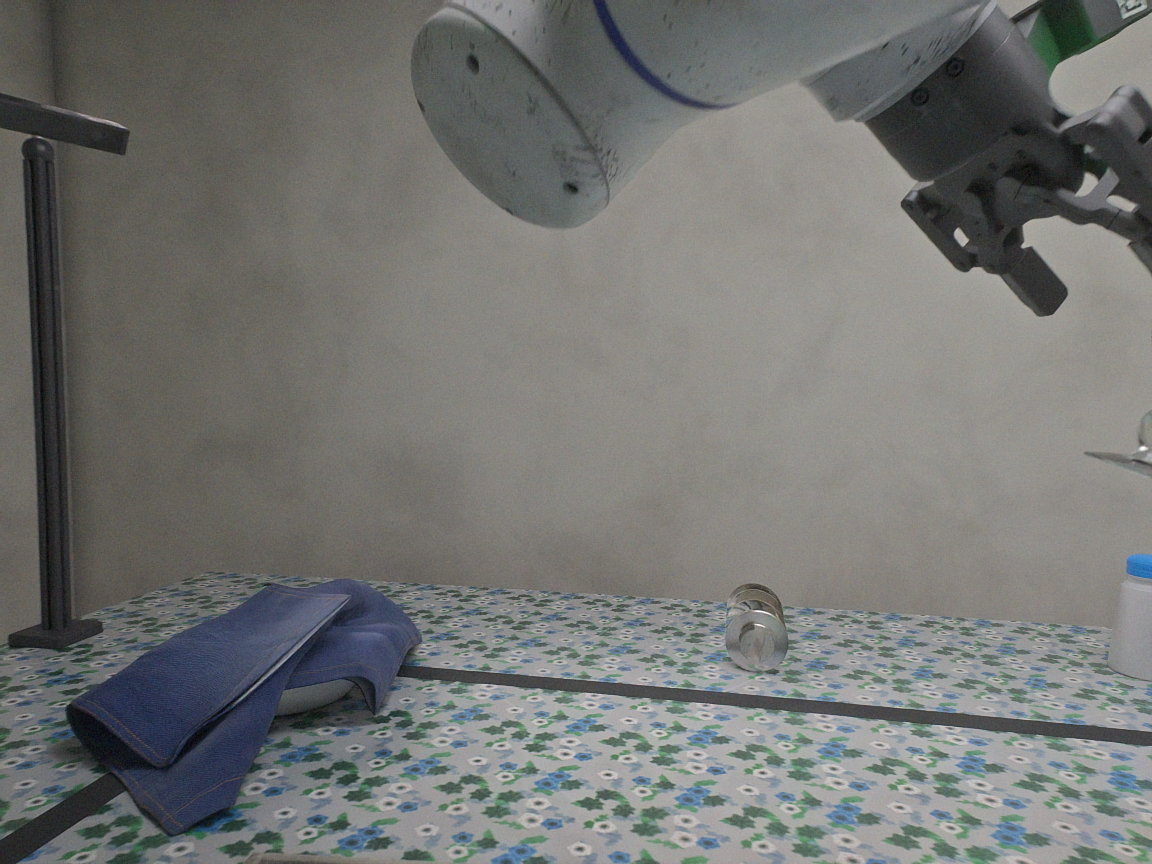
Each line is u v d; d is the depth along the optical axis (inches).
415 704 28.62
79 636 35.22
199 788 21.58
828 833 20.82
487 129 13.40
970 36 15.43
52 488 34.75
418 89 13.84
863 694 29.79
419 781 23.27
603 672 31.73
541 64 11.99
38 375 34.55
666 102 12.65
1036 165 16.50
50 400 34.52
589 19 11.96
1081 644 35.64
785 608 40.56
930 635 36.59
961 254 19.87
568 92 12.14
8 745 25.62
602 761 24.50
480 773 23.74
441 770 23.91
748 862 19.56
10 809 21.93
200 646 26.87
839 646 34.98
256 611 28.79
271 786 23.01
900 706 28.76
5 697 29.34
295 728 26.70
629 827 20.99
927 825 21.25
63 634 34.68
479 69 12.29
